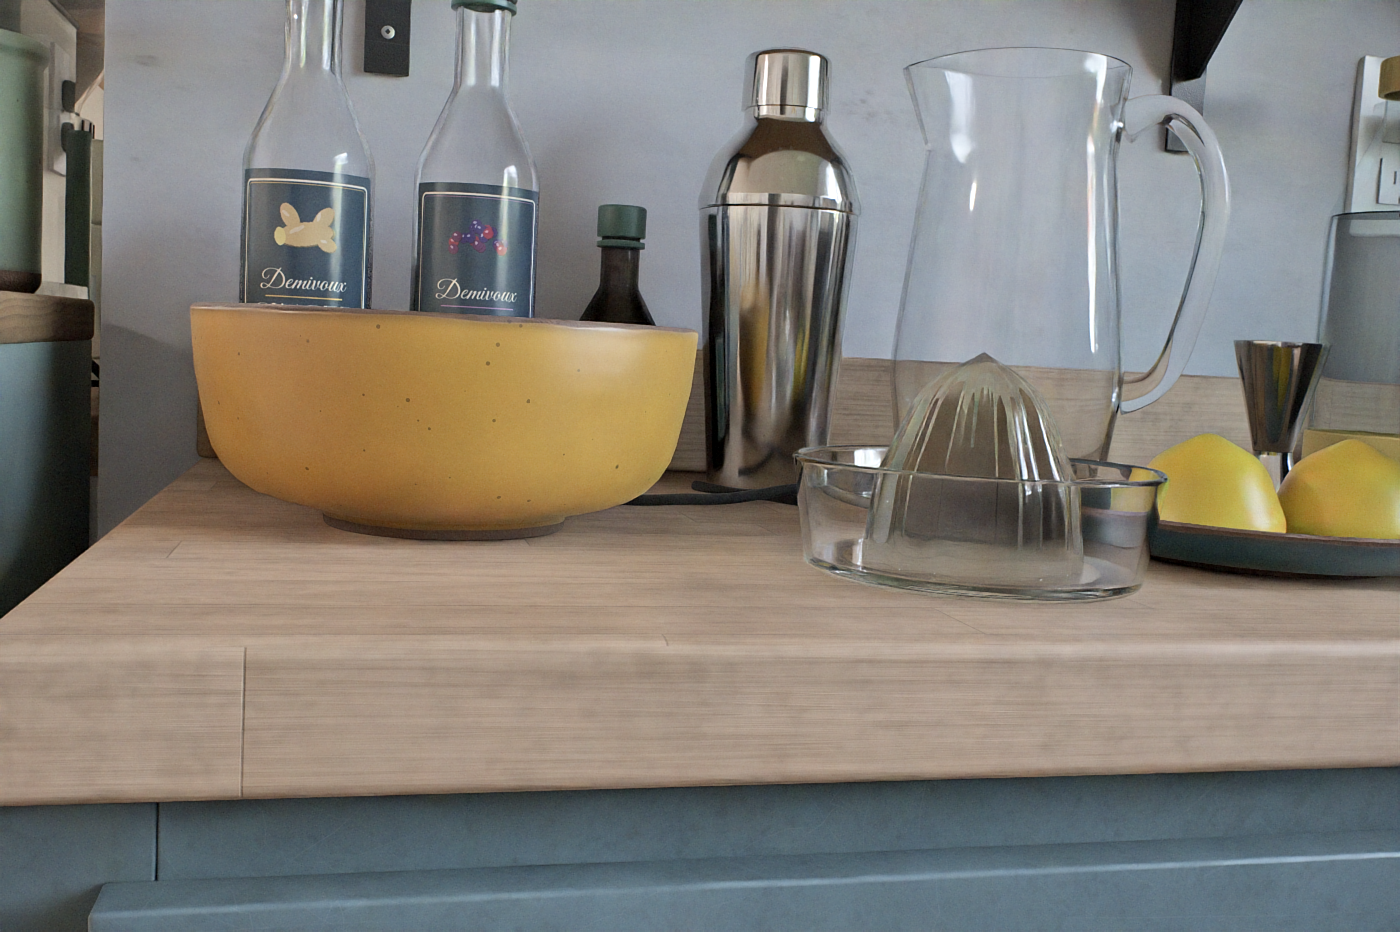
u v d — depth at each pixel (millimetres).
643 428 468
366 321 419
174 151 709
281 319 427
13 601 645
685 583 414
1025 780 389
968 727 354
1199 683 370
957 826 385
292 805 340
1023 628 372
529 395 432
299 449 435
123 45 699
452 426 427
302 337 425
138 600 348
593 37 755
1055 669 359
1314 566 463
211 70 710
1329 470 516
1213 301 864
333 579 390
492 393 427
